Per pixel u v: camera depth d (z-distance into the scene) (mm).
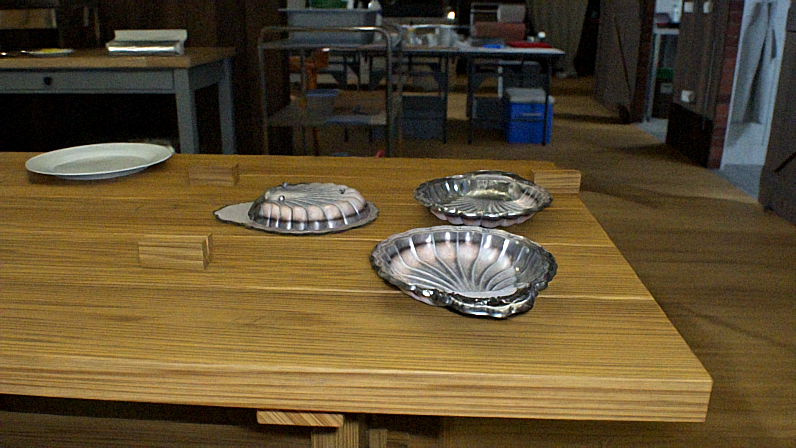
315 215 922
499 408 582
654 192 3988
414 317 676
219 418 1769
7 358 593
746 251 3025
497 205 1013
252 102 3393
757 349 2143
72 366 592
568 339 632
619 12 6661
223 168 1144
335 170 1269
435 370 577
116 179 1194
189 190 1126
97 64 2690
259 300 710
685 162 4785
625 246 3078
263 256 834
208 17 3309
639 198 3858
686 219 3482
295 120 2882
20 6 2903
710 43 4556
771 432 1713
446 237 820
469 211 982
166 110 3471
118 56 2755
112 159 1318
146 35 2870
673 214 3565
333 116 2921
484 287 721
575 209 1039
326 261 820
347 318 672
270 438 1134
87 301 702
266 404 593
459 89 8785
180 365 585
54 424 1156
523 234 923
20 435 1122
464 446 1668
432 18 8346
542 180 1119
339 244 879
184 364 585
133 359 588
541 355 603
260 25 3268
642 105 6351
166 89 2763
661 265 2853
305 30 2609
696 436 1702
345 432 929
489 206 1007
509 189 1048
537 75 5125
